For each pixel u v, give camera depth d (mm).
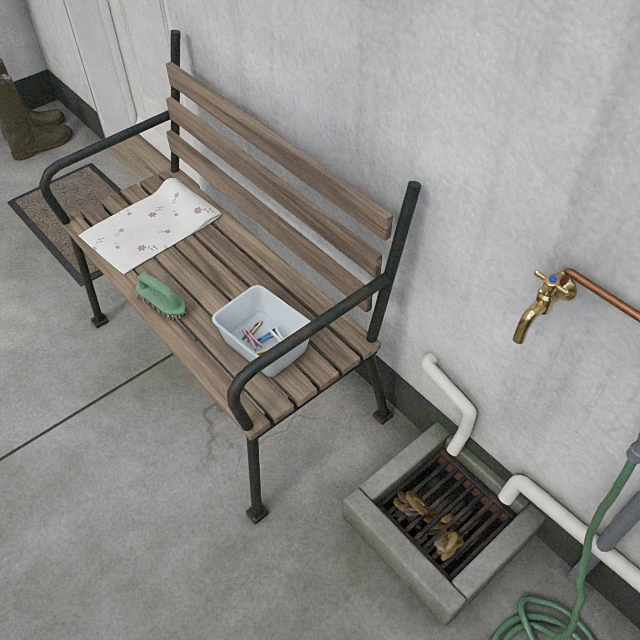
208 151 2045
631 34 816
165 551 1646
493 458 1635
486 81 1041
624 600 1492
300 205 1503
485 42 1002
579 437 1323
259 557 1634
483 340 1414
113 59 2623
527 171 1071
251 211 1683
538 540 1653
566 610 1521
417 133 1236
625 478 1088
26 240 2443
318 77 1390
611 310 1083
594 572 1532
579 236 1056
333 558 1630
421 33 1096
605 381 1180
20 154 2767
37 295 2251
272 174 1558
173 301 1545
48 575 1607
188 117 1741
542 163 1038
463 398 1561
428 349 1616
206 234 1794
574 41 884
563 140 983
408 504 1620
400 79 1195
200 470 1798
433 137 1207
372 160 1393
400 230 1318
